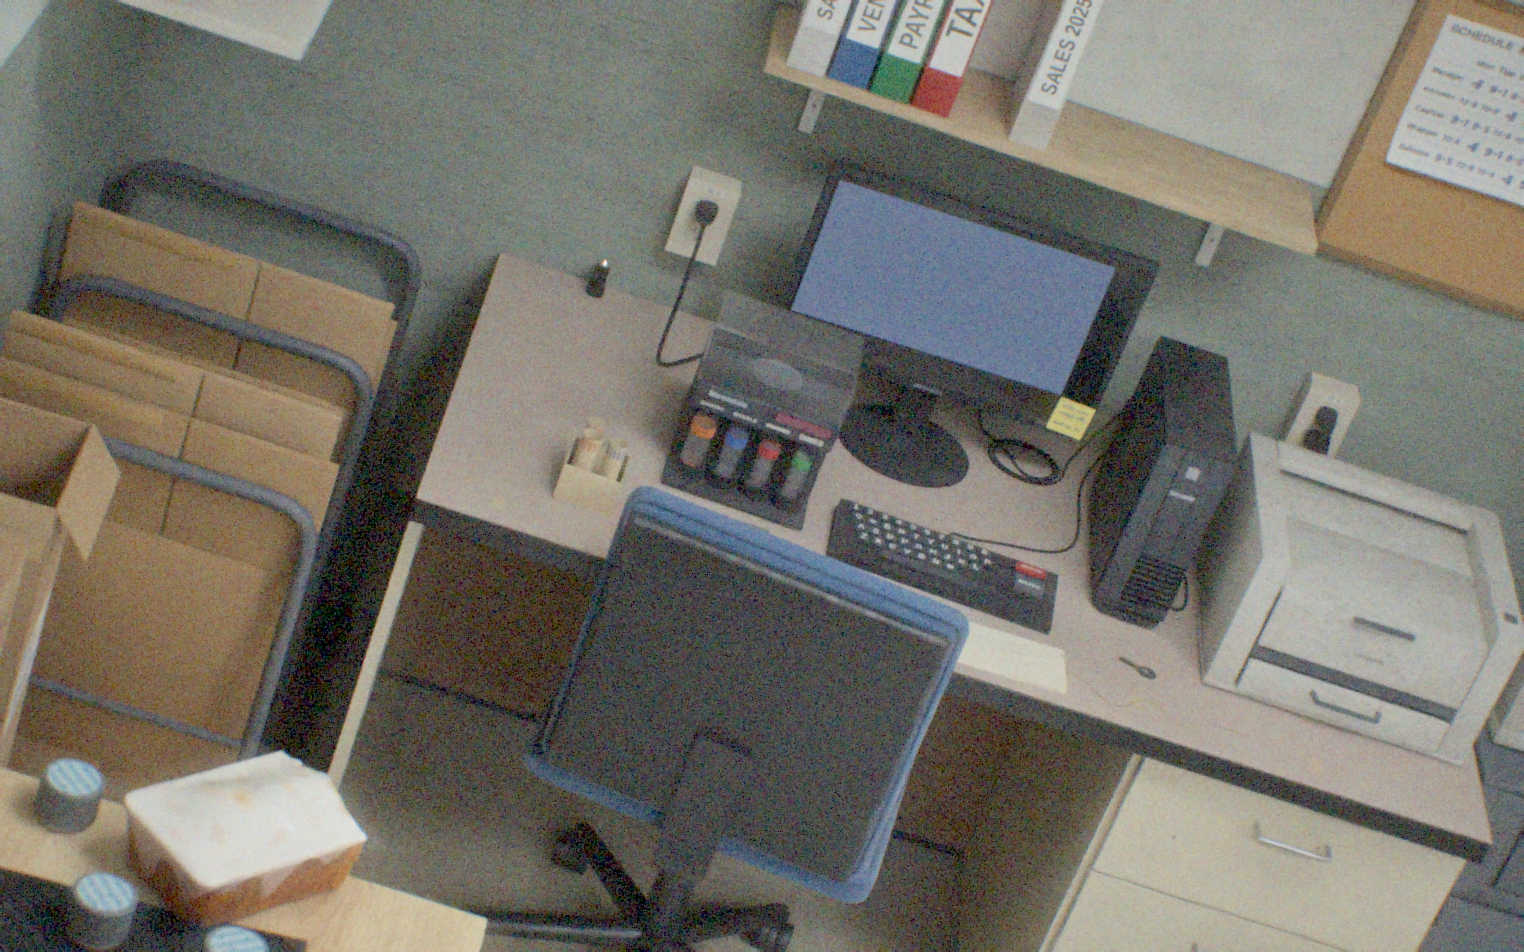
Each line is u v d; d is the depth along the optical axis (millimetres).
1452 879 4074
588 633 3882
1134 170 4181
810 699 3816
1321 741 4084
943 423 4478
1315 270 4402
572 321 4384
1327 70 4258
